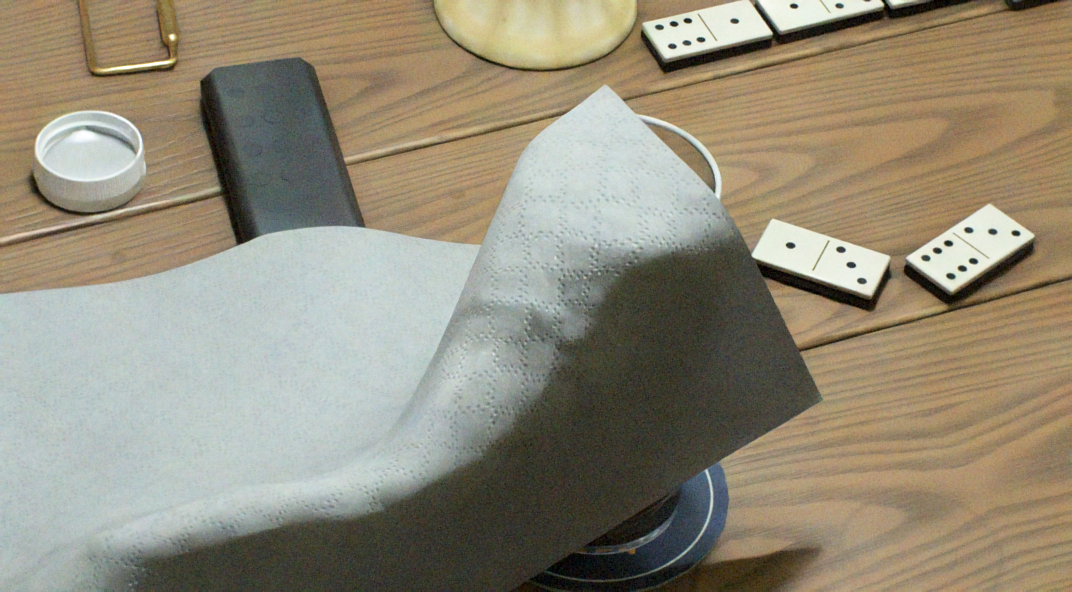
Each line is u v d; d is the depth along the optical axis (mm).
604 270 987
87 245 1187
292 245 1165
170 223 1198
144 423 1101
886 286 1193
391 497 982
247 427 1109
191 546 982
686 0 1310
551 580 1079
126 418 1102
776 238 1197
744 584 1084
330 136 1217
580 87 1267
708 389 1039
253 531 983
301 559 993
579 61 1274
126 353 1129
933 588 1087
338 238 1168
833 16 1295
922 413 1147
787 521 1106
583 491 1045
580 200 992
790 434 1136
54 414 1105
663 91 1271
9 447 1098
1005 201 1231
